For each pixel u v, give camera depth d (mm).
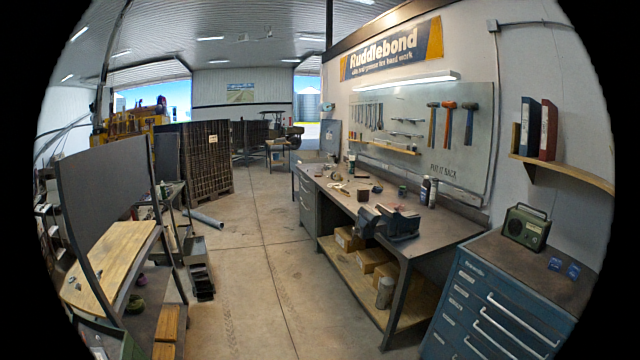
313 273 2329
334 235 2548
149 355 657
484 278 792
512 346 546
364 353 1337
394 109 2231
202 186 4005
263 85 16898
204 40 8985
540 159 742
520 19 787
